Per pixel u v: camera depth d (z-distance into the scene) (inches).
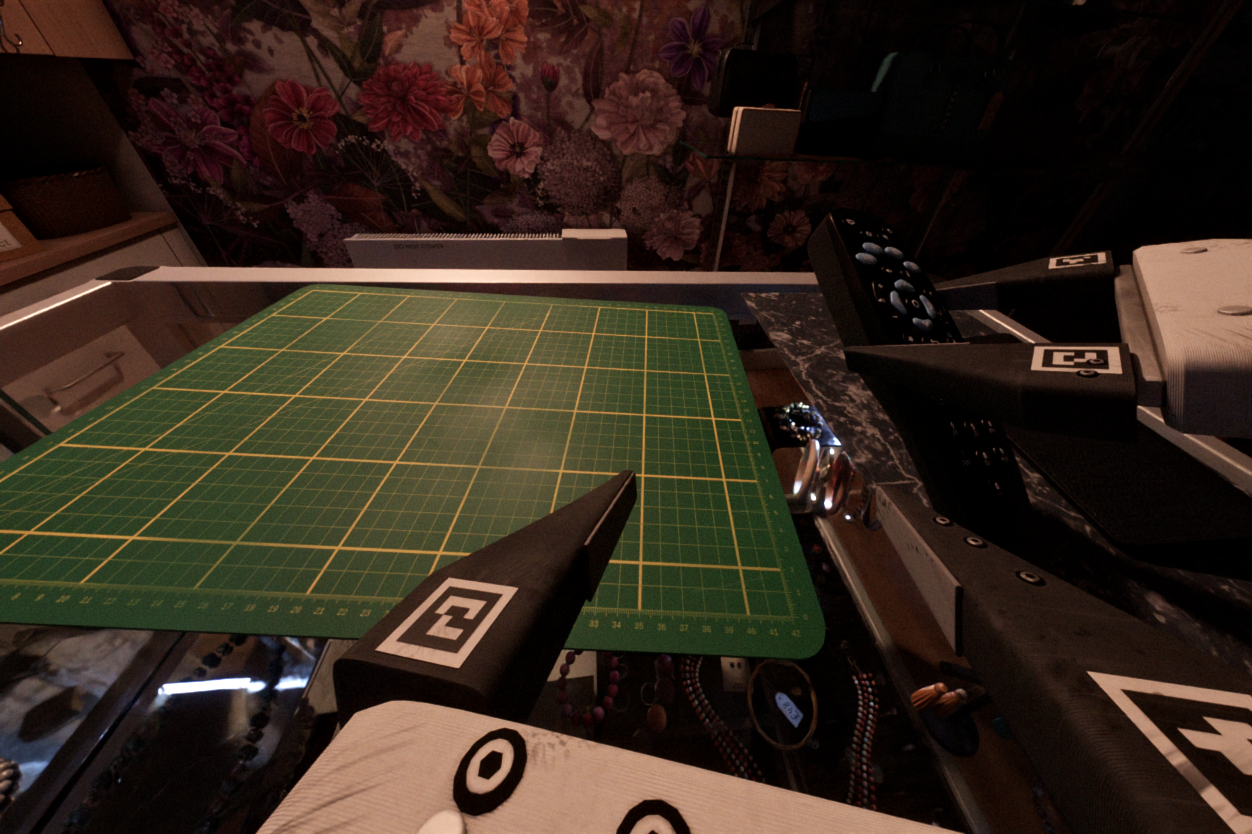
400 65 38.21
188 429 9.40
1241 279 4.74
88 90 35.59
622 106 43.33
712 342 13.90
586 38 39.40
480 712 2.39
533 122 42.80
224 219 43.18
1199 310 4.44
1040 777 2.27
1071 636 2.48
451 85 39.76
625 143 45.53
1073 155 56.21
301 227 44.91
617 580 7.10
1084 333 88.02
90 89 35.57
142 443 8.99
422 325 13.76
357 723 2.08
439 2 36.12
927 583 3.50
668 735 20.00
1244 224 126.01
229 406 10.09
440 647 2.67
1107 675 2.21
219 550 7.15
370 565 7.08
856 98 37.91
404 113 40.44
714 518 8.23
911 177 53.97
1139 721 1.97
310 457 8.93
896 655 23.43
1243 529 7.96
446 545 7.45
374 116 40.16
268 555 7.12
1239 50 103.96
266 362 11.62
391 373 11.52
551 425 10.16
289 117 39.07
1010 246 63.85
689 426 10.41
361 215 45.24
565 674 14.05
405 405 10.47
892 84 39.28
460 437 9.66
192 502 7.88
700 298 18.65
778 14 40.91
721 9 39.88
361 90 38.80
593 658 22.48
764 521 8.23
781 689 21.15
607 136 44.79
